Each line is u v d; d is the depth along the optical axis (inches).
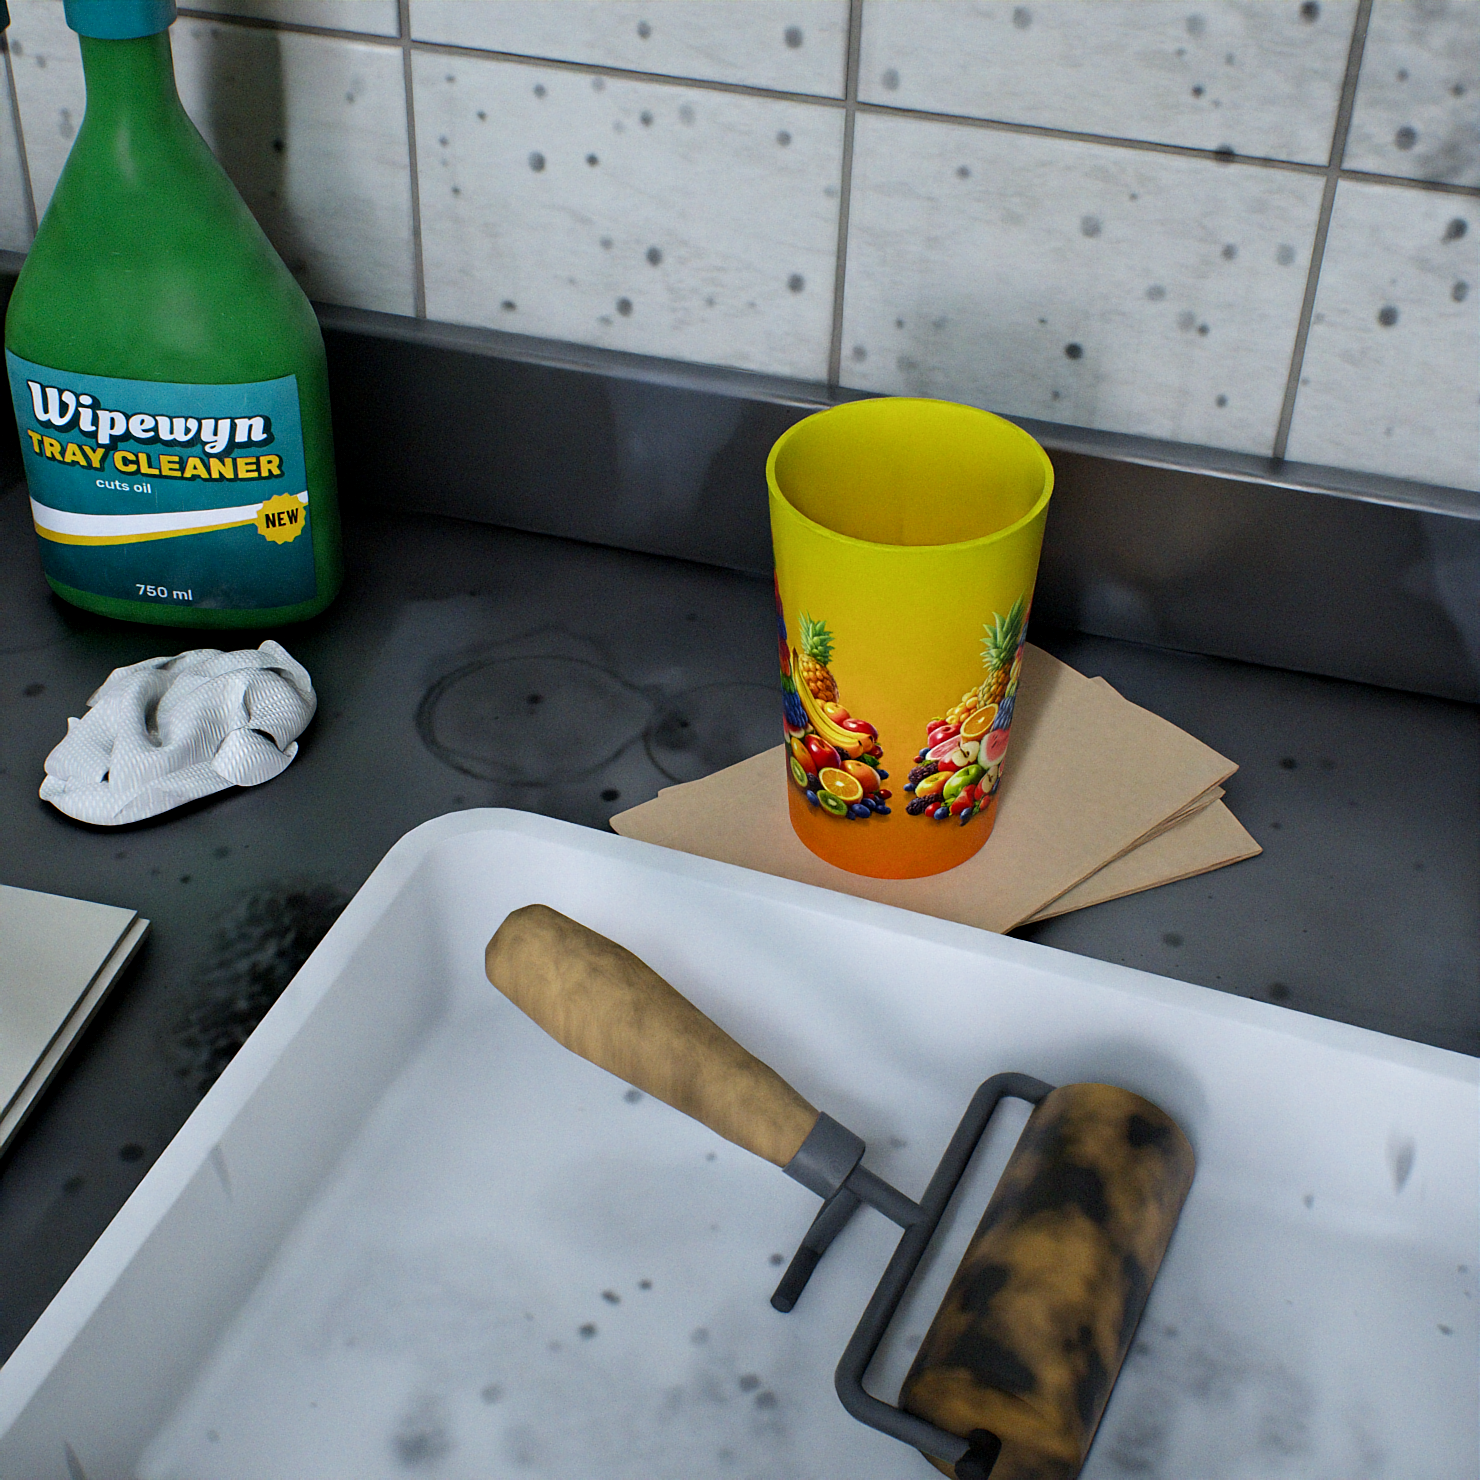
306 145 32.70
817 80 30.05
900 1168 24.95
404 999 25.59
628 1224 24.26
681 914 25.71
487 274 33.08
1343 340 30.11
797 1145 22.76
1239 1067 24.17
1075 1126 23.20
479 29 30.94
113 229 29.23
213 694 29.71
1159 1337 23.30
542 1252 23.94
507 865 26.20
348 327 33.47
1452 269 29.17
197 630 32.57
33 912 27.28
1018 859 28.74
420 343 33.26
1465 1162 23.77
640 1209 24.42
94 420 30.56
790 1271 23.55
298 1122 23.74
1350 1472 22.12
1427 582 31.02
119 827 29.24
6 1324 23.26
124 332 29.83
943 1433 21.14
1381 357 30.10
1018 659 27.21
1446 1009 27.29
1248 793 30.34
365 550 34.25
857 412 27.49
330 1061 24.21
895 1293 22.25
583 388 32.93
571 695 31.62
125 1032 26.45
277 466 30.92
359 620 32.86
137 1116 25.47
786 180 30.98
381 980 25.05
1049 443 31.42
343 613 32.98
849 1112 25.56
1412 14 27.53
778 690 31.83
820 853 28.67
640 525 34.02
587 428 33.30
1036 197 30.15
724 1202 24.52
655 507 33.76
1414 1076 23.52
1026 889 28.32
